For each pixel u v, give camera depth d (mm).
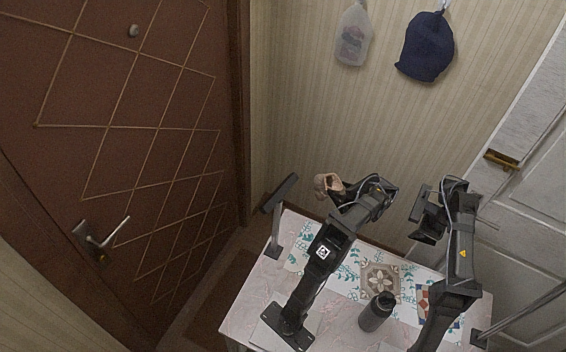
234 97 1433
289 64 1550
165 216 1296
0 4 505
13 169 660
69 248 898
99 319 1068
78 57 696
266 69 1568
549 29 967
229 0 1124
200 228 1643
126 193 1029
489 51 1111
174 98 1066
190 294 1874
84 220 893
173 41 957
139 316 1412
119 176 970
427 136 1465
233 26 1190
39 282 790
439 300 803
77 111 751
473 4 1038
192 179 1380
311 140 1812
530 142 898
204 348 1731
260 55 1452
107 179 929
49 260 781
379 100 1458
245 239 2167
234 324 1118
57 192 785
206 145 1379
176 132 1148
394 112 1463
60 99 697
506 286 1320
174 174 1239
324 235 886
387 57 1311
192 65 1086
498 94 1193
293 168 2042
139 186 1076
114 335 1192
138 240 1189
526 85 816
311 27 1375
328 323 1135
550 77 764
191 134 1241
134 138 967
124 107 884
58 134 726
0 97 573
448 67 1221
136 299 1335
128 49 813
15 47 562
